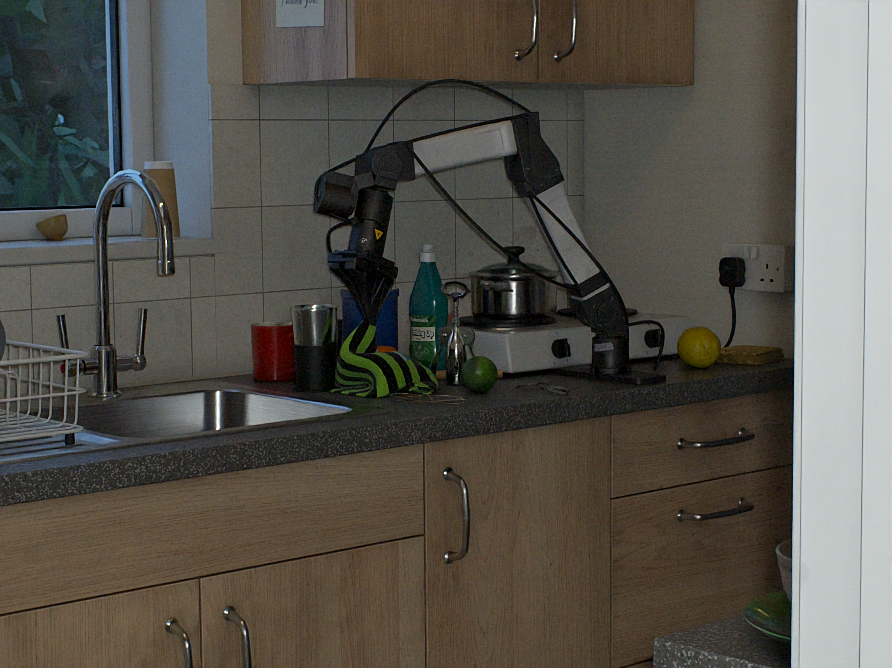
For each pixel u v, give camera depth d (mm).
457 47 3073
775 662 1396
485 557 2829
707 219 3486
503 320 3243
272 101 3201
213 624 2503
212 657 2506
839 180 839
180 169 3204
